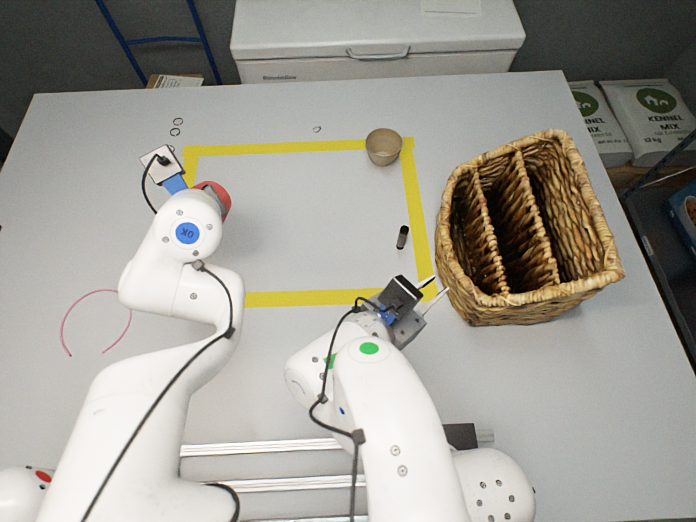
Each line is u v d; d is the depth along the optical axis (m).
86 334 0.854
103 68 1.984
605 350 0.819
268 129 1.113
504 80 1.185
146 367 0.326
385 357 0.368
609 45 1.973
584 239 0.701
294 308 0.872
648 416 0.761
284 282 0.901
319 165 1.052
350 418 0.382
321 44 1.253
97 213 0.995
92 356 0.832
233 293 0.448
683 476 0.715
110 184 1.035
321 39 1.255
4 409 0.787
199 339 0.845
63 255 0.942
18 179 1.048
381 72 1.359
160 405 0.310
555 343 0.828
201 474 0.730
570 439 0.746
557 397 0.780
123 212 0.995
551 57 2.024
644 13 1.829
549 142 0.787
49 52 1.894
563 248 0.769
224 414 0.776
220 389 0.798
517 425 0.758
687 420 0.757
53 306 0.884
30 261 0.937
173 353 0.348
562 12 1.810
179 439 0.317
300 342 0.838
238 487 0.705
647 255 1.843
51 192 1.027
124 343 0.844
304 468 0.732
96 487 0.251
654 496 0.702
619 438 0.745
